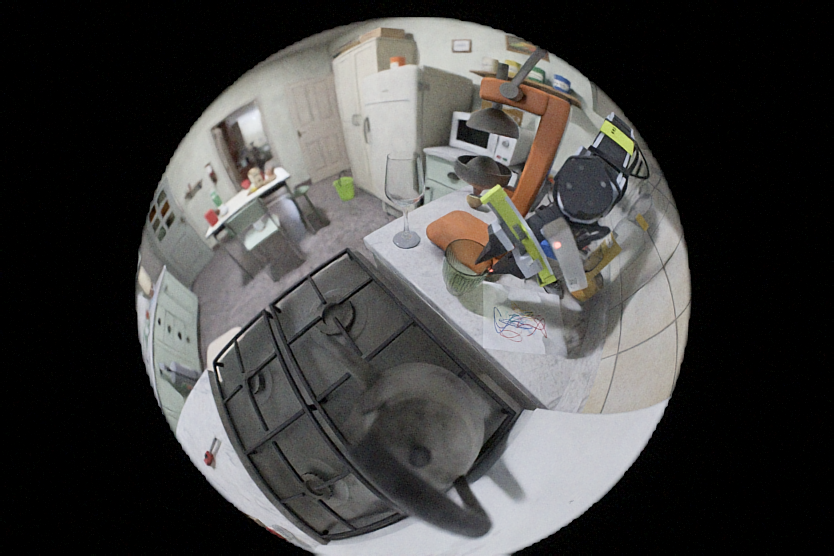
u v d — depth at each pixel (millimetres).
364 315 345
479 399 263
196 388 176
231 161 1416
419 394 144
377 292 376
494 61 309
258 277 1440
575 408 164
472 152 877
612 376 141
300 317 342
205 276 1494
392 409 132
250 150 1734
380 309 355
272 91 724
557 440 112
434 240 386
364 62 539
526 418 214
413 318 303
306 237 1718
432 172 1007
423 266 369
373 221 1816
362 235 1695
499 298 328
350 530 91
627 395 84
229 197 1534
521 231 191
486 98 135
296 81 798
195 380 516
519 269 233
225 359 271
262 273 1466
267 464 162
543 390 232
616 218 358
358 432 66
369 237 418
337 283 388
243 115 1800
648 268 132
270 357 255
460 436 117
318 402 226
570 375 238
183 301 850
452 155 803
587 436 79
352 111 1142
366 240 413
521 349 274
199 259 1440
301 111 1346
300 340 315
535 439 144
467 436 118
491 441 194
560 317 303
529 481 88
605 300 260
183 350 618
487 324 300
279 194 2483
